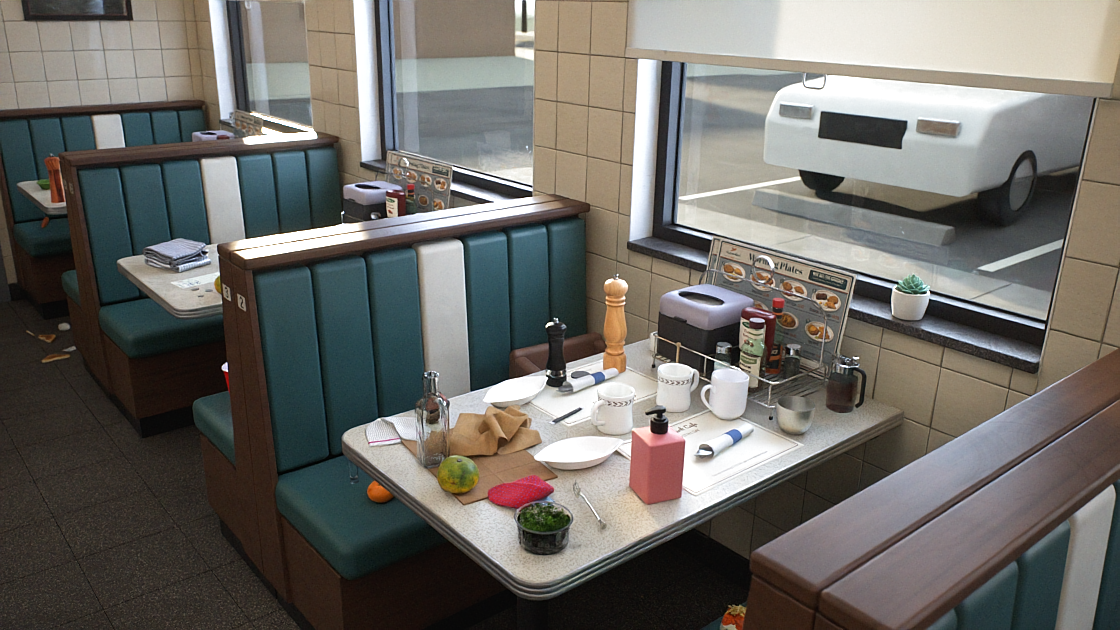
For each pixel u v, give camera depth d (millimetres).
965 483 1208
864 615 945
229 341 2367
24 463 3328
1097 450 1305
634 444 1727
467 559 2377
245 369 2313
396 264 2445
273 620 2517
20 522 2957
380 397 2509
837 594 976
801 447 1943
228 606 2571
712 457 1892
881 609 953
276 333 2266
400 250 2460
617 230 2814
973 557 1046
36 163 4860
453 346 2626
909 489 1190
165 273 3060
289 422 2342
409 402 2569
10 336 4537
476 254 2608
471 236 2610
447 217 2620
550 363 2205
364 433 1968
